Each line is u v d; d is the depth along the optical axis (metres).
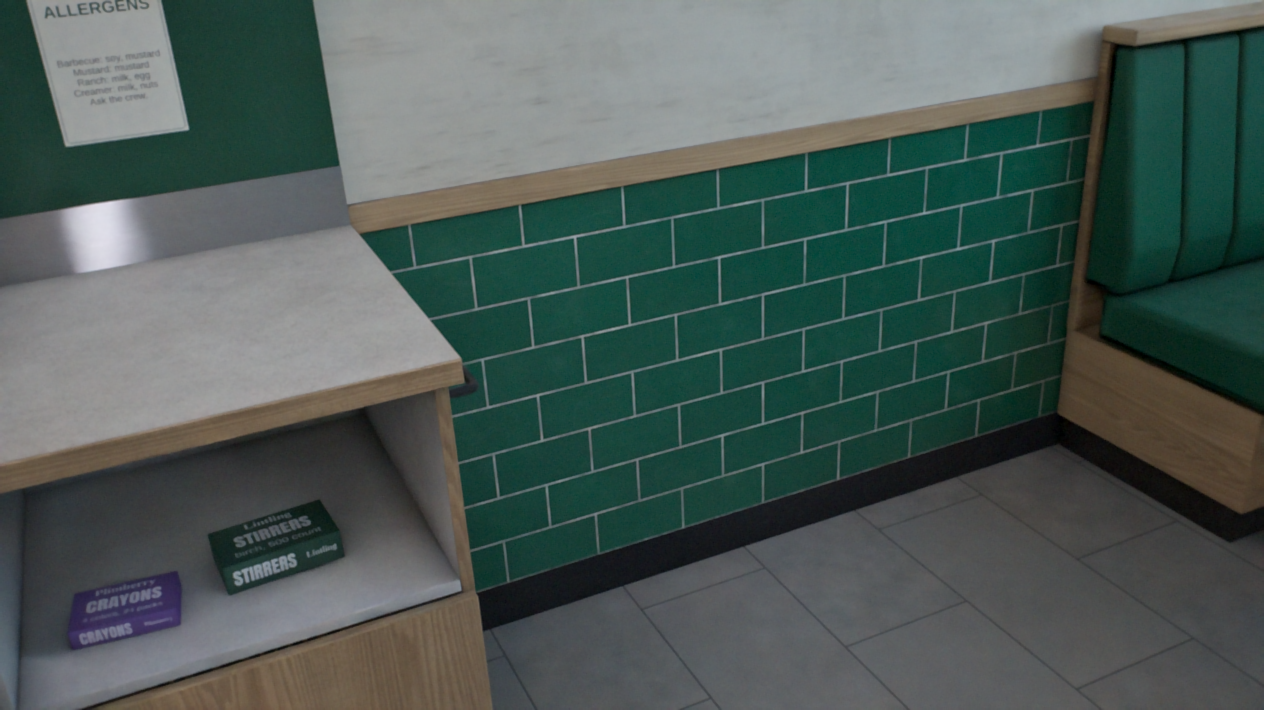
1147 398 2.536
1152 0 2.467
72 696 1.346
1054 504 2.622
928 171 2.361
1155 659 2.130
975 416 2.700
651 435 2.301
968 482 2.727
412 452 1.638
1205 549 2.436
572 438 2.220
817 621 2.279
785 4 2.080
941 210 2.416
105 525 1.689
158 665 1.390
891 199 2.346
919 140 2.321
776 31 2.093
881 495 2.658
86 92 1.620
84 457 1.204
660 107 2.047
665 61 2.018
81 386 1.335
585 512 2.301
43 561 1.610
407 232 1.918
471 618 1.529
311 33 1.723
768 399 2.401
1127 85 2.402
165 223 1.730
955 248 2.474
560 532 2.292
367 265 1.673
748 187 2.183
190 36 1.653
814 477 2.544
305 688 1.455
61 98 1.610
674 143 2.086
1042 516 2.580
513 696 2.122
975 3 2.265
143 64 1.639
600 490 2.297
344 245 1.762
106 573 1.575
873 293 2.419
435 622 1.505
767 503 2.509
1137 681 2.079
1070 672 2.109
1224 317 2.415
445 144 1.899
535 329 2.094
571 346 2.142
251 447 1.889
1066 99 2.441
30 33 1.564
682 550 2.451
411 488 1.716
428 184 1.912
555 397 2.168
